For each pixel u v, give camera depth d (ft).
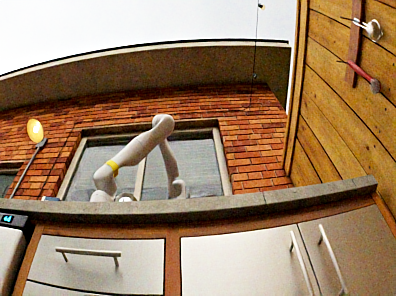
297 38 4.838
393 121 2.314
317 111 4.413
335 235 2.131
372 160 2.789
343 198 2.483
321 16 3.869
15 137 7.711
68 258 2.006
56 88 9.731
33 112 9.200
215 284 1.886
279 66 10.099
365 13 2.615
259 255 2.071
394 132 2.305
